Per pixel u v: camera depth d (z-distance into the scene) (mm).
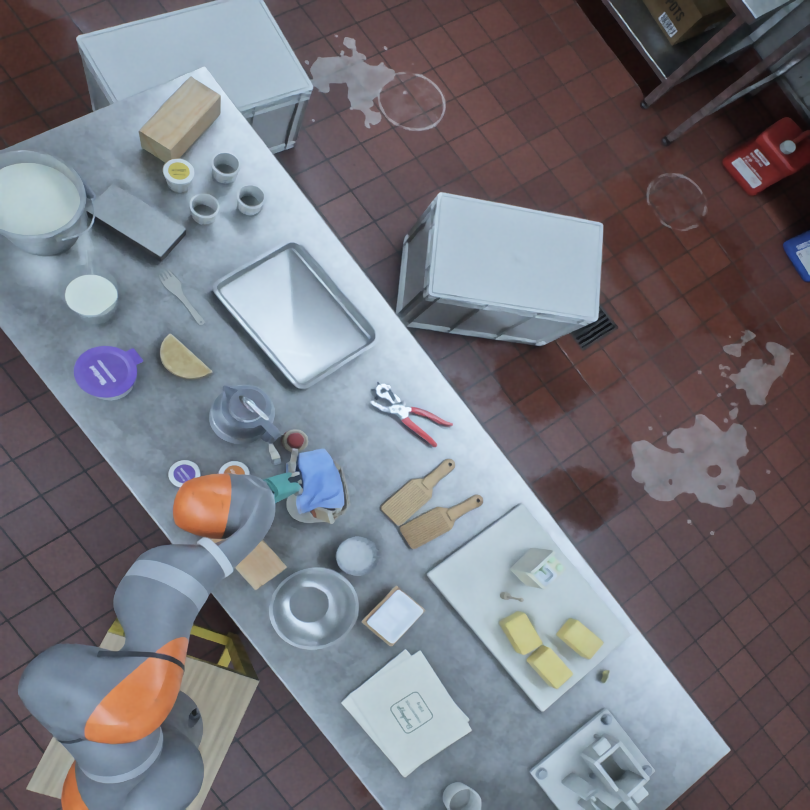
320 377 1898
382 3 3103
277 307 1926
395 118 3042
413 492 1932
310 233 1978
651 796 1986
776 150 3167
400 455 1951
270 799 2558
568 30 3312
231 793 2531
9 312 1767
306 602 1835
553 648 1959
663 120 3368
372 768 1821
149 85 2377
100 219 1811
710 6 3013
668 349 3203
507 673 1938
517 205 3123
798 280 3426
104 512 2559
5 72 2688
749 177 3349
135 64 2376
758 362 3307
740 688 3056
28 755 2400
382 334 1987
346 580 1787
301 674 1812
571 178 3206
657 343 3194
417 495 1935
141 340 1832
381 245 2948
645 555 3037
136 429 1799
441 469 1955
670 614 3027
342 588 1828
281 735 2596
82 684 1101
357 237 2928
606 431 3074
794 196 3490
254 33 2490
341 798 2615
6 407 2531
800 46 3240
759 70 2793
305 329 1935
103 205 1817
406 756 1836
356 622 1862
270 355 1874
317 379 1895
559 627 1972
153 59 2393
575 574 2004
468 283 2552
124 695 1101
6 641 2431
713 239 3342
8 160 1653
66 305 1801
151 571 1234
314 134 2946
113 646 1800
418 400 1985
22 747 2399
